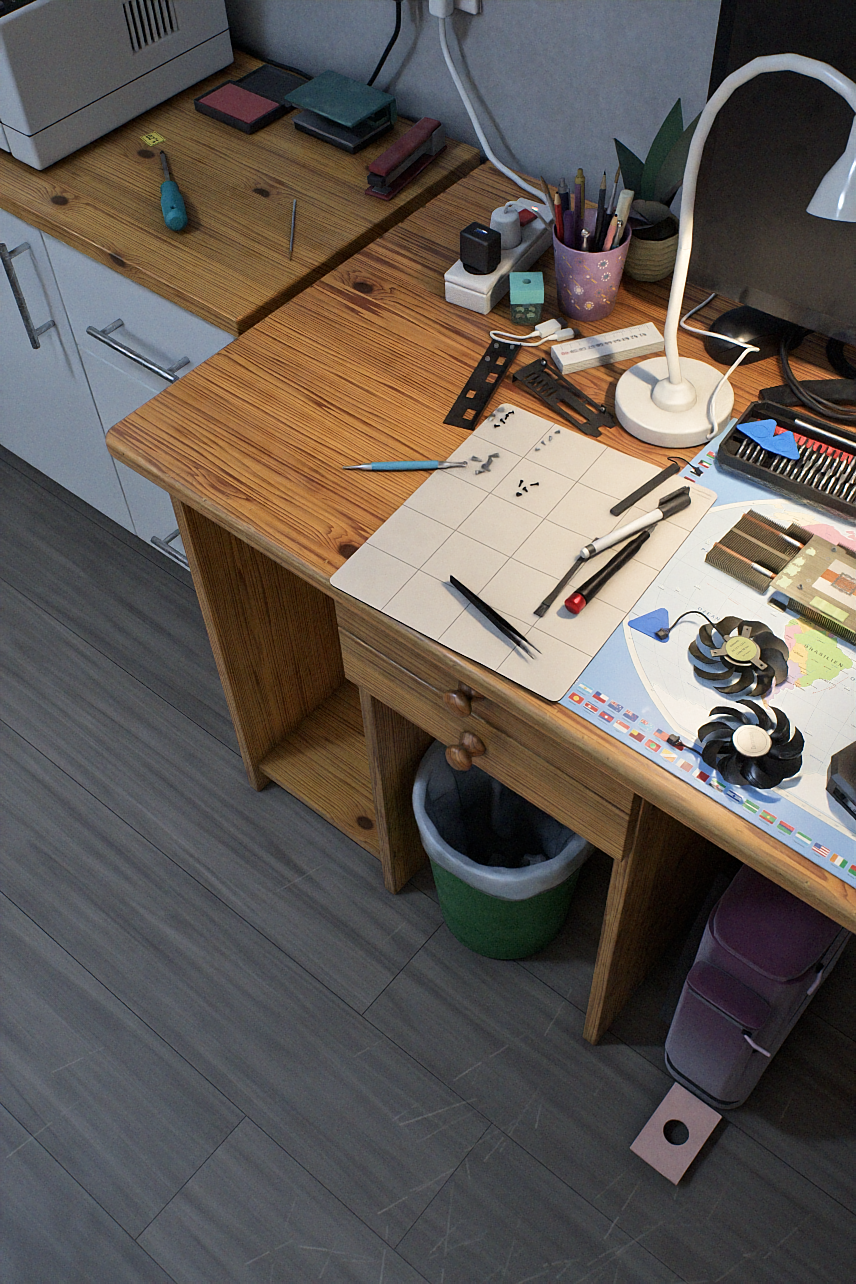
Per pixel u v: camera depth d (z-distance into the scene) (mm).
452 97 1634
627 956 1476
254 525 1196
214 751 1922
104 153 1657
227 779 1890
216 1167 1539
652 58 1403
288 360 1348
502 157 1643
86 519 2241
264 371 1338
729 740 1026
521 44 1508
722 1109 1565
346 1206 1507
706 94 1387
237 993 1678
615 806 1135
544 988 1670
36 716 1973
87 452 2006
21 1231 1500
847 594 1095
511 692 1066
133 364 1702
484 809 1729
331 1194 1516
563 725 1043
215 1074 1611
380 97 1634
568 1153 1537
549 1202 1503
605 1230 1482
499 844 1800
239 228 1540
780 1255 1459
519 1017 1646
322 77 1670
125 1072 1616
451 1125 1562
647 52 1402
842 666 1070
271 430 1279
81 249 1559
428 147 1607
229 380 1330
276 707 1785
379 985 1679
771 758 1009
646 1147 1519
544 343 1354
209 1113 1580
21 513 2255
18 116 1567
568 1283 1447
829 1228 1476
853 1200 1494
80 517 2244
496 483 1219
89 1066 1622
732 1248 1466
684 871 1493
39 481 2305
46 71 1554
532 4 1462
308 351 1357
